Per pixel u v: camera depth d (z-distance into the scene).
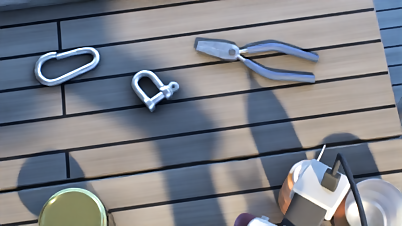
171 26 1.102
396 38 1.881
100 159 1.038
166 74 1.077
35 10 1.117
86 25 1.106
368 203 0.998
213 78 1.073
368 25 1.094
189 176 1.026
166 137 1.046
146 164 1.034
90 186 1.026
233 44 1.090
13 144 1.049
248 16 1.104
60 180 1.030
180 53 1.087
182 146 1.041
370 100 1.055
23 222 1.012
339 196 0.558
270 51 1.084
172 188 1.022
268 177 1.023
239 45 1.089
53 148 1.045
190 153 1.037
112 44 1.095
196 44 1.091
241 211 1.009
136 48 1.092
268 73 1.061
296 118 1.050
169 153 1.038
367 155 1.029
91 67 1.075
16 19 1.113
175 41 1.094
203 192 1.019
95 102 1.066
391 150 1.031
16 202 1.021
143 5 1.115
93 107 1.063
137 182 1.026
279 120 1.049
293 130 1.044
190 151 1.038
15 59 1.091
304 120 1.048
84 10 1.115
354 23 1.095
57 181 1.031
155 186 1.023
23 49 1.096
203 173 1.027
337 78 1.068
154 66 1.082
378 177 1.019
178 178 1.026
